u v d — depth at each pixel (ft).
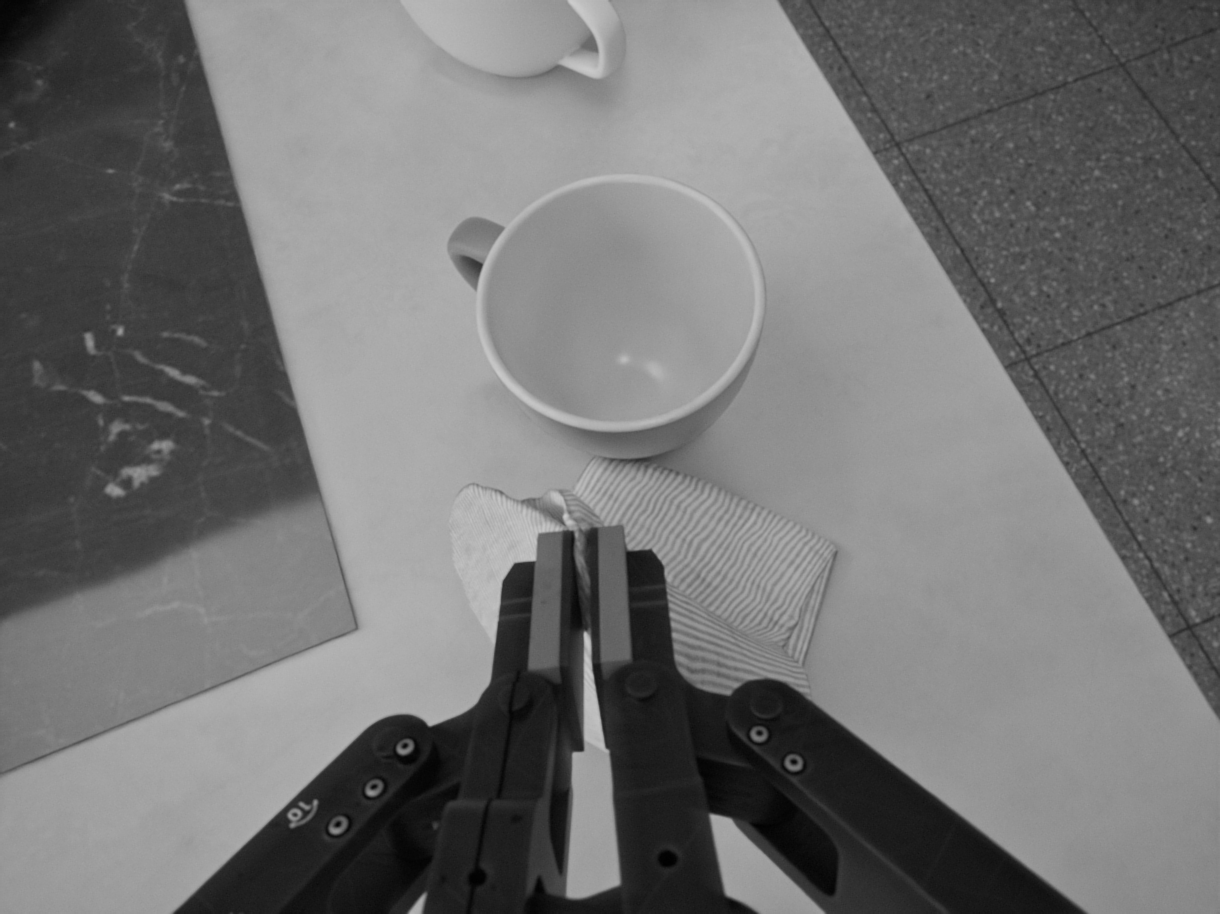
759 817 0.421
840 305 1.038
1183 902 0.805
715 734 0.417
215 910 0.348
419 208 1.119
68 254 1.114
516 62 1.081
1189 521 3.605
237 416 1.021
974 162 4.275
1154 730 0.857
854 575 0.926
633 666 0.436
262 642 0.927
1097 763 0.850
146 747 0.904
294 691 0.915
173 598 0.949
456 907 0.323
